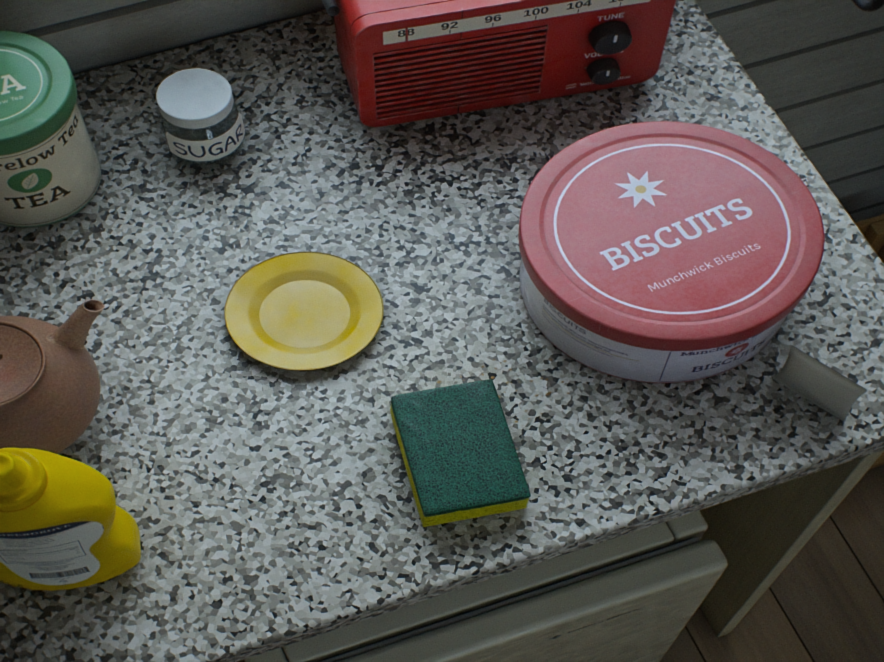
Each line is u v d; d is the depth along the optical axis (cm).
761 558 160.7
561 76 117.2
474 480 100.9
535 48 114.8
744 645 188.5
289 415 106.7
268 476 104.4
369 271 112.5
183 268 112.7
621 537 143.7
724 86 120.9
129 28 119.5
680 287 101.6
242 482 104.2
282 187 116.3
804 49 160.4
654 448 105.4
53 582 98.3
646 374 106.3
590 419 106.5
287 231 114.3
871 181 198.5
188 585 100.6
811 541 195.2
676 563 142.4
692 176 106.1
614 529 102.7
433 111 118.0
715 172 106.2
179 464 104.9
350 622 101.4
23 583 98.5
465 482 100.8
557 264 102.6
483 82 115.8
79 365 100.2
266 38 123.5
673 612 154.7
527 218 104.3
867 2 100.4
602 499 103.5
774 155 106.9
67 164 109.5
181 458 105.1
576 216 104.5
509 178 116.6
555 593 141.1
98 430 106.2
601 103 120.1
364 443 105.6
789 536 150.0
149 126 119.1
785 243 103.3
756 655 187.8
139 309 111.0
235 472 104.6
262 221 114.7
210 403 107.2
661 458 105.0
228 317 109.4
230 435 106.0
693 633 189.2
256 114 119.7
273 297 111.0
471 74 114.4
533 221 104.2
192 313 110.8
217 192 116.1
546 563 142.4
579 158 106.8
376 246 113.6
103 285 112.0
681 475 104.4
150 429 106.2
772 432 106.0
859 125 181.6
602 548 143.1
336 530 102.5
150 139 118.5
